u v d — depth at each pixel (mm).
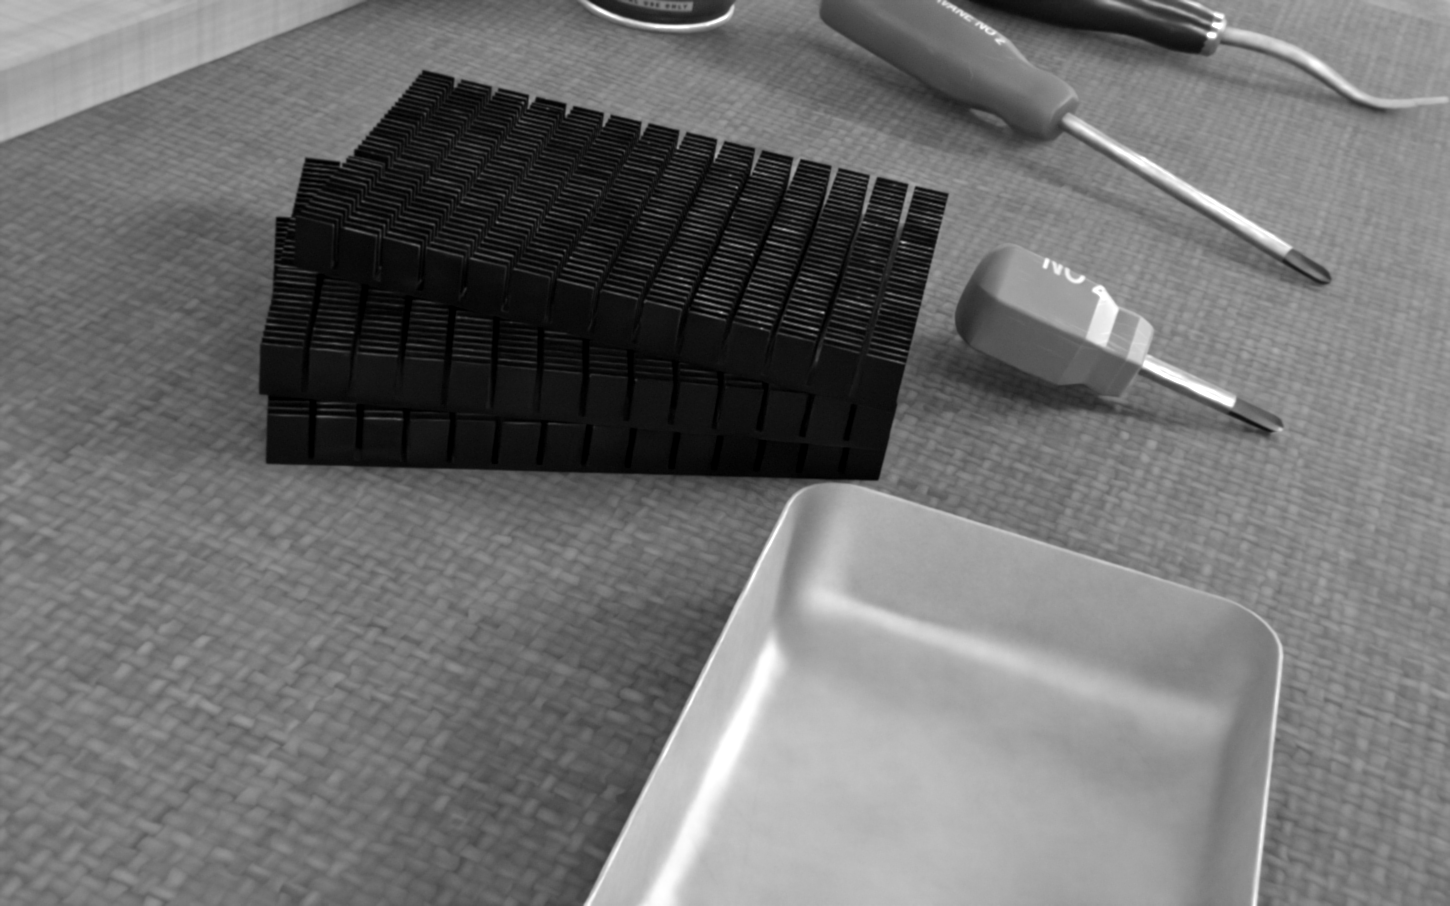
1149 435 526
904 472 494
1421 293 620
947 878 381
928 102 680
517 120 533
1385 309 607
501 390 457
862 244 499
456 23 672
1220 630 424
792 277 489
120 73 584
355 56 639
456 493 458
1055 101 649
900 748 409
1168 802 409
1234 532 495
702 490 474
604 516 460
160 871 354
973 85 659
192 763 376
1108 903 383
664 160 522
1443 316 609
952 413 520
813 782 397
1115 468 510
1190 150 681
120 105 587
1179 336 573
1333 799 419
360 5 671
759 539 462
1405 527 509
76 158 557
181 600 413
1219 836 391
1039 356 520
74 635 400
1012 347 520
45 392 465
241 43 626
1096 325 518
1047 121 649
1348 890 397
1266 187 666
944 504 485
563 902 363
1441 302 617
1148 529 490
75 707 384
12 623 400
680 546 455
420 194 484
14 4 575
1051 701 429
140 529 430
